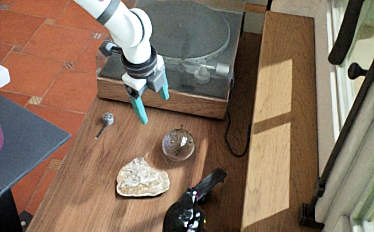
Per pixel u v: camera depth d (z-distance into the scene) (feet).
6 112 3.905
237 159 3.756
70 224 3.212
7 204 4.132
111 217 3.274
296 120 3.216
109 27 2.557
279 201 2.707
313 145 3.055
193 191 2.904
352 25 1.749
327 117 2.864
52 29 9.217
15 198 6.343
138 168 3.463
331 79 2.987
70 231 3.174
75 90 7.990
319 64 3.449
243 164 3.722
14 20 9.315
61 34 9.124
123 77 2.893
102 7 2.489
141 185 3.386
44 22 9.361
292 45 3.871
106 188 3.448
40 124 3.837
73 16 9.608
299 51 3.816
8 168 3.492
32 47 8.750
